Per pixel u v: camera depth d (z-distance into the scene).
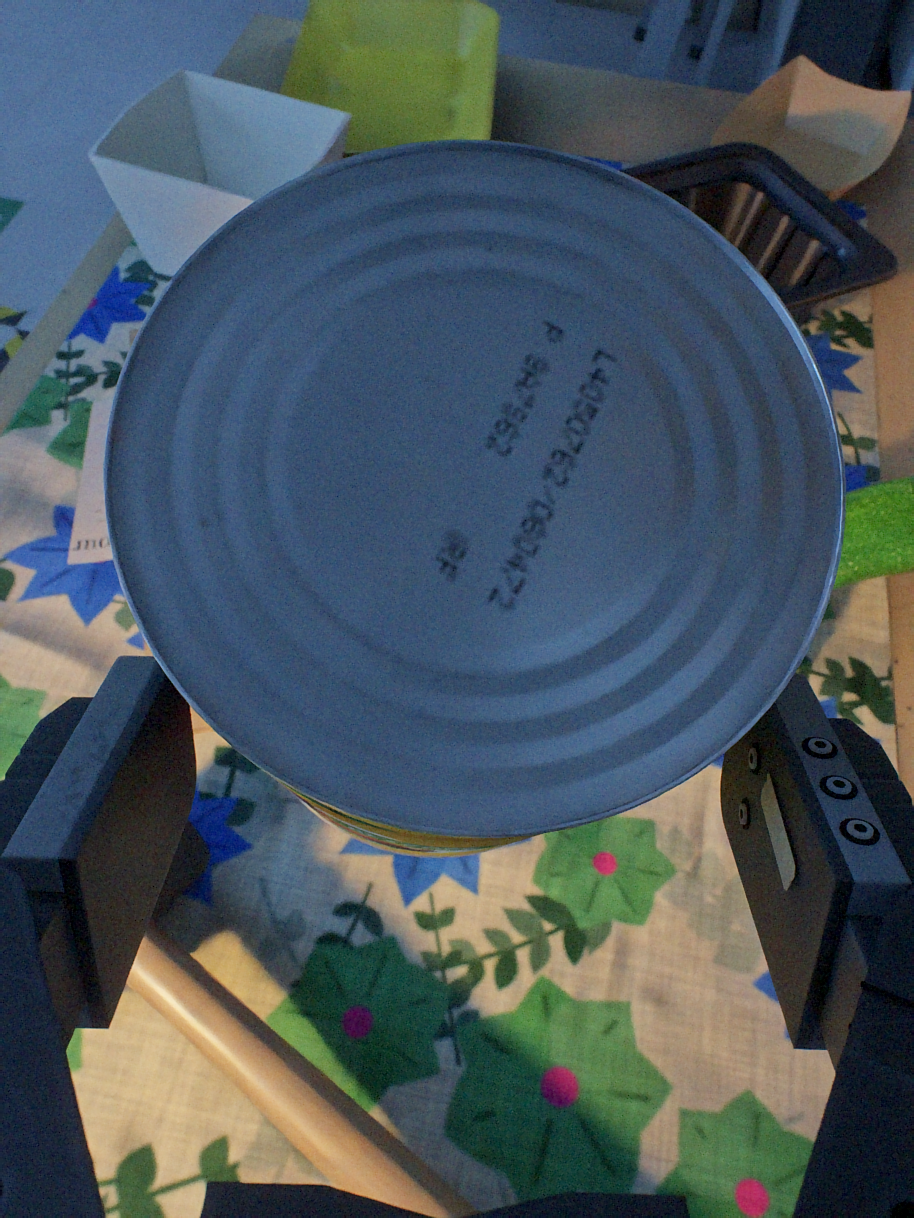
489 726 0.101
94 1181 0.061
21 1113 0.064
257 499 0.105
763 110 0.839
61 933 0.094
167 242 0.670
